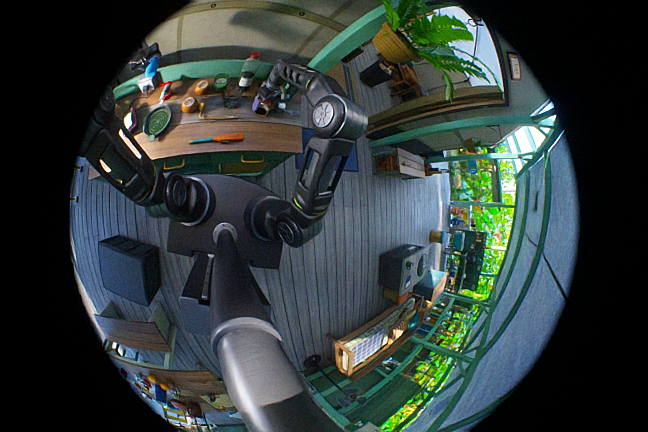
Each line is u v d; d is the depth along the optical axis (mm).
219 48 412
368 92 2279
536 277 646
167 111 380
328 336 2011
